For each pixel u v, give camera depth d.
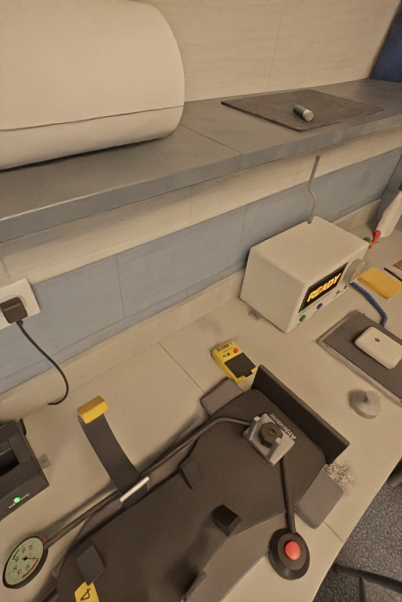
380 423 0.820
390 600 1.133
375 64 0.897
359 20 0.761
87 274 0.660
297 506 0.648
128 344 0.860
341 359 0.941
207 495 0.638
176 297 0.914
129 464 0.620
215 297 1.022
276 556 0.574
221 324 1.017
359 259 1.006
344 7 0.709
